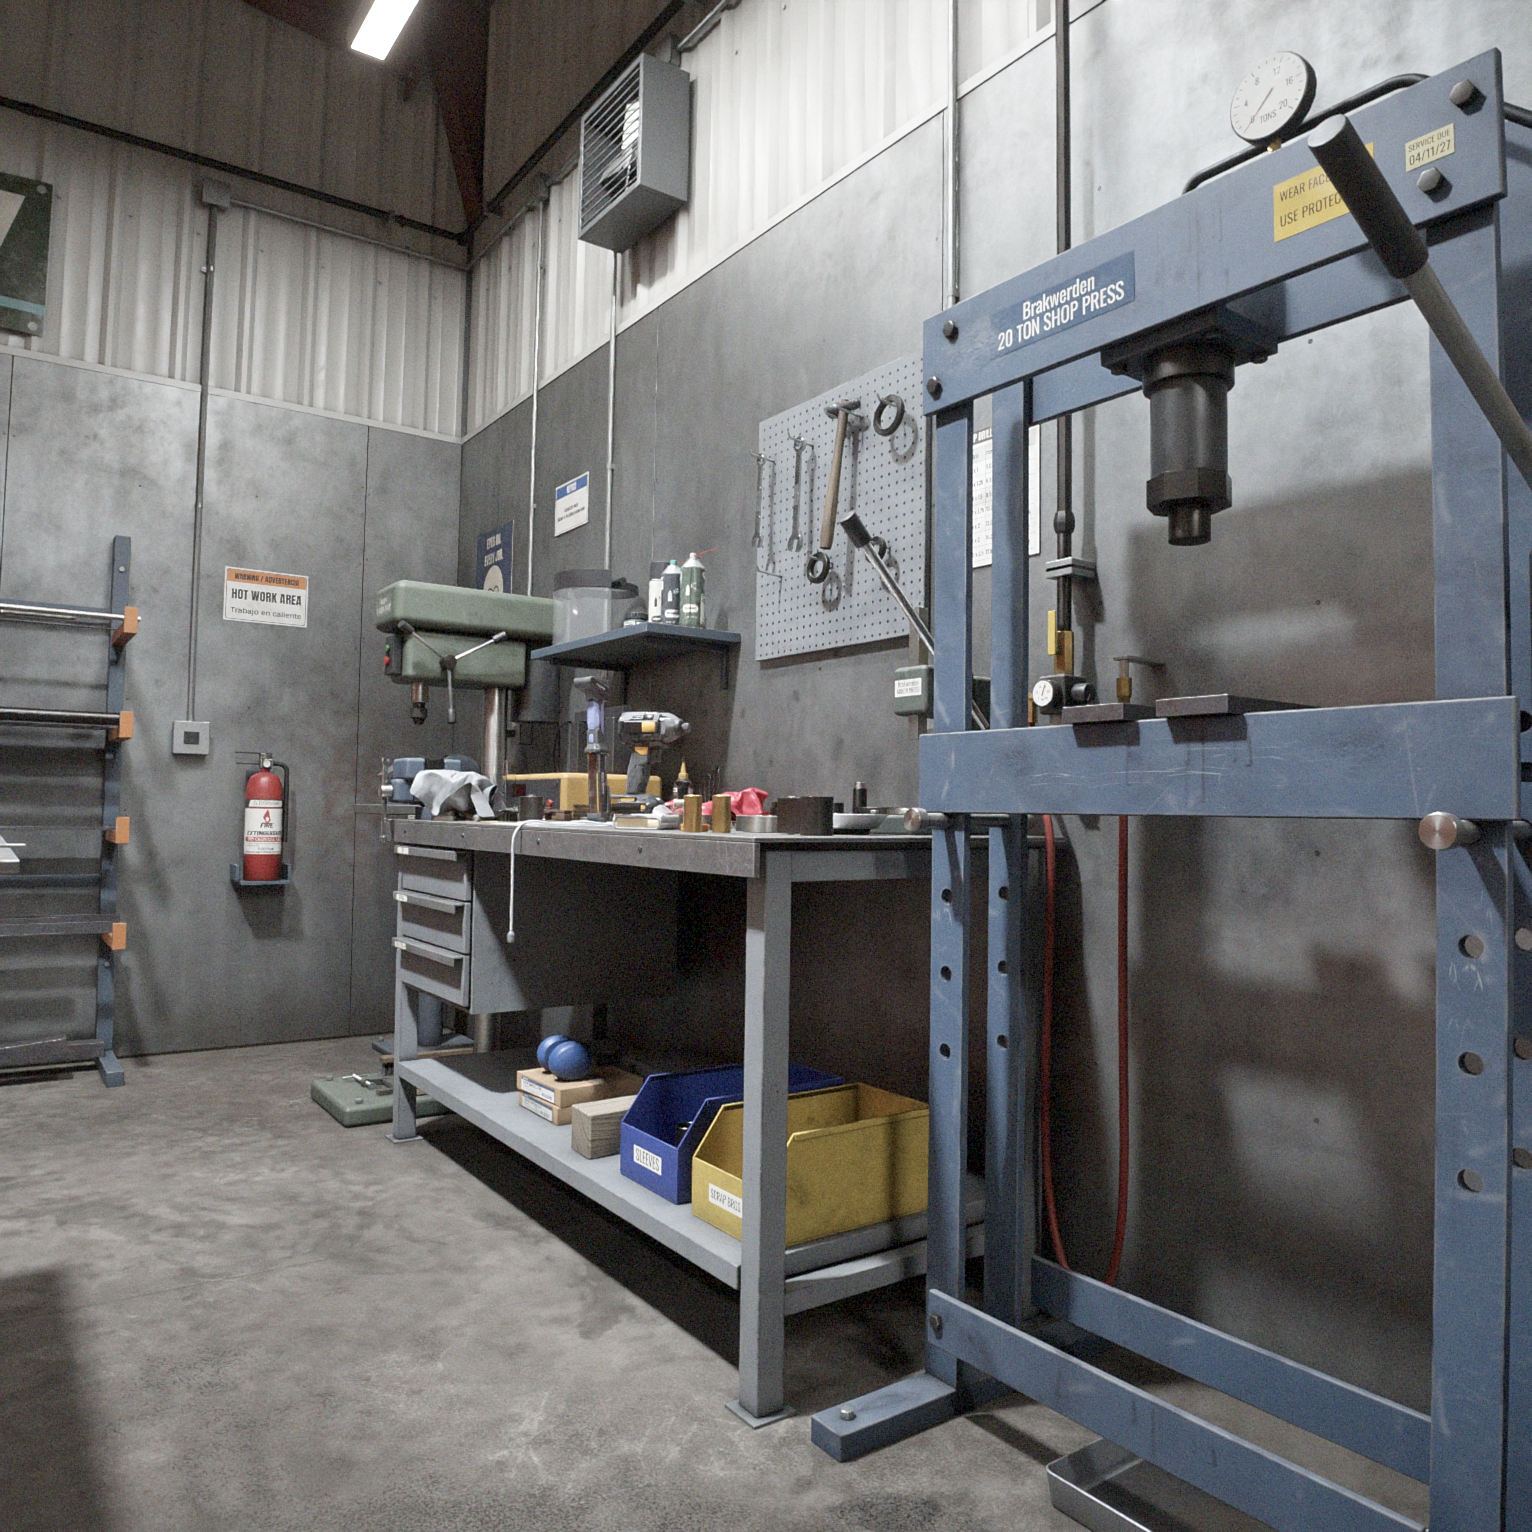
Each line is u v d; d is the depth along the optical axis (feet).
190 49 13.586
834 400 8.705
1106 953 6.542
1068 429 6.681
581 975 9.286
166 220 13.438
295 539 14.206
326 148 14.566
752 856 5.455
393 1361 6.010
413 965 9.710
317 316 14.470
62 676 12.677
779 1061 5.611
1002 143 7.430
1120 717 4.791
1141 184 6.515
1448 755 3.771
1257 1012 5.762
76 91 12.870
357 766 14.604
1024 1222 6.629
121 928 11.711
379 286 14.949
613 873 9.480
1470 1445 3.662
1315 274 4.763
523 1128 8.011
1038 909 6.753
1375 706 3.980
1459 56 5.079
